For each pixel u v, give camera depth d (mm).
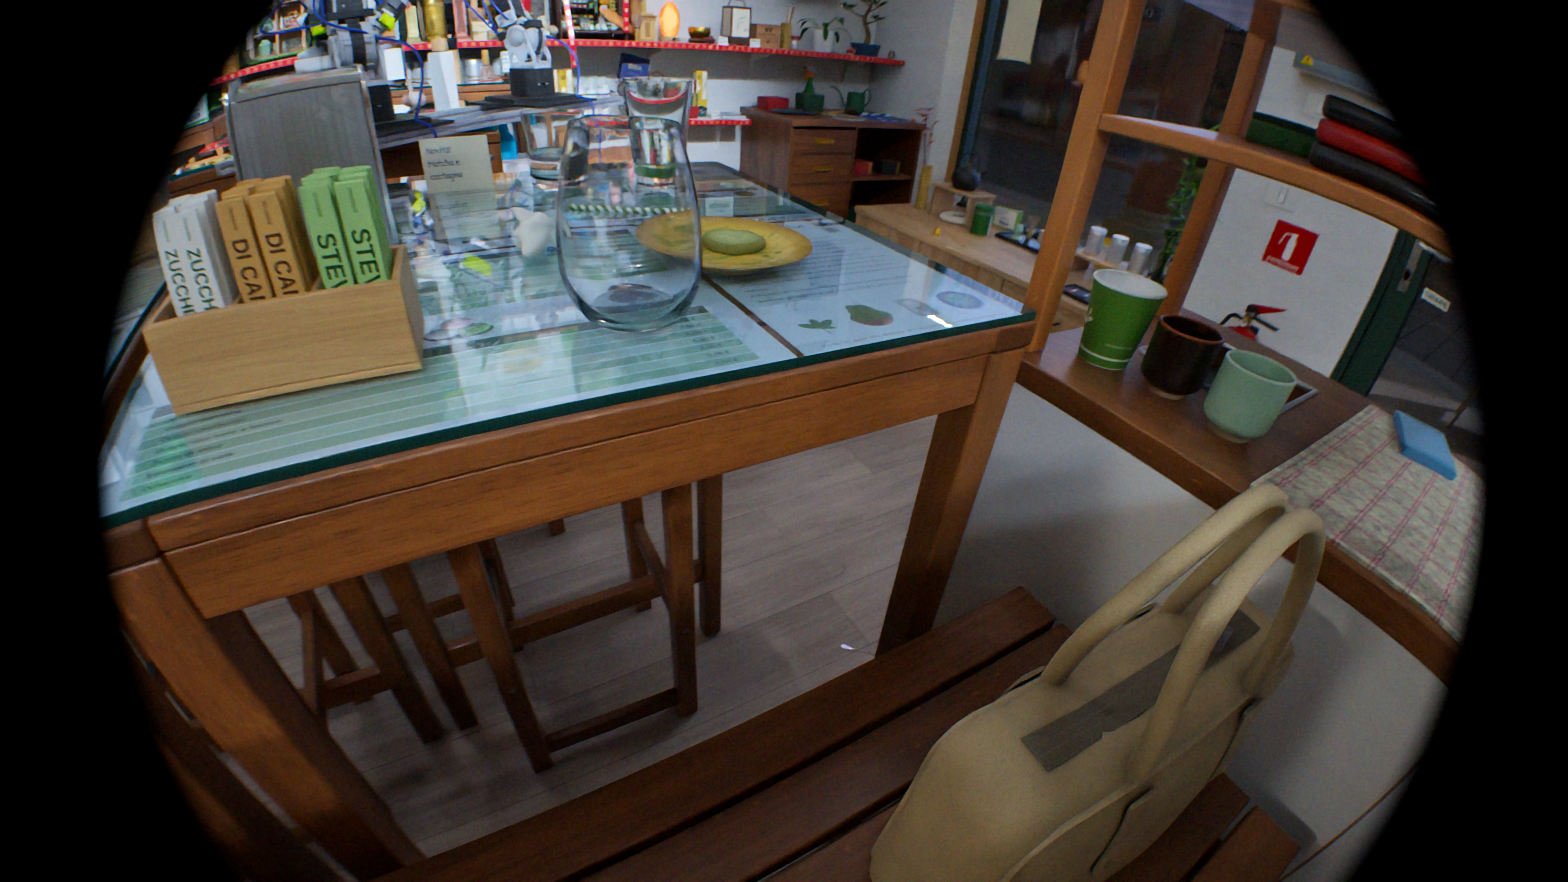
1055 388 626
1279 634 315
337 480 264
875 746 507
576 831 429
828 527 1826
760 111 2973
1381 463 537
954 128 3172
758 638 1477
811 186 3032
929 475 578
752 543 1743
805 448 425
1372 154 371
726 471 398
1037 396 650
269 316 272
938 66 2959
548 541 1683
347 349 299
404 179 2298
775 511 1866
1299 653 462
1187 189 1974
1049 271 613
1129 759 293
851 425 437
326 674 1269
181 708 967
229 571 260
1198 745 314
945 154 3240
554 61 2580
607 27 2426
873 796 471
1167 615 375
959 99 3083
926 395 463
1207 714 321
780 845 435
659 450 360
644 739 1243
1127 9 465
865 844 440
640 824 439
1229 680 337
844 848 437
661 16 2548
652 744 1235
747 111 3079
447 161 642
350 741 1154
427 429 293
